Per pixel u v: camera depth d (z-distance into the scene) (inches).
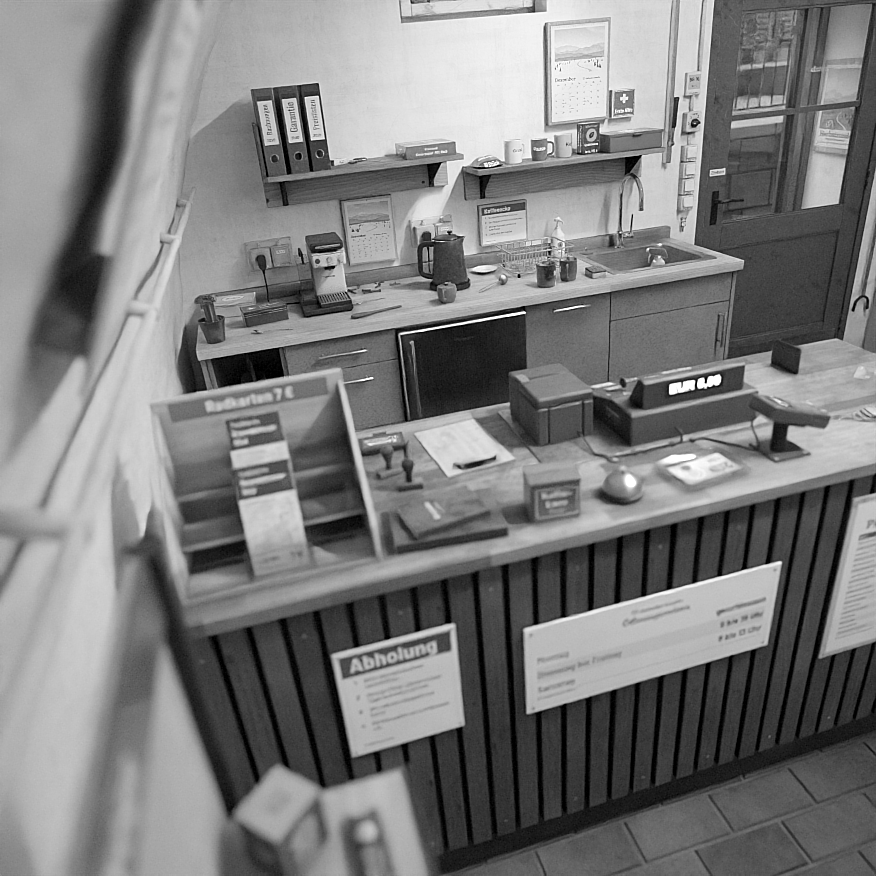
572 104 125.26
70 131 19.49
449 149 113.14
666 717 65.19
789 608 63.20
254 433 50.53
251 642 49.99
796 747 74.80
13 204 16.16
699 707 65.86
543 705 59.56
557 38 119.90
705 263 121.41
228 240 120.99
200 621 47.01
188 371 122.72
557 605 55.43
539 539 51.90
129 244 25.47
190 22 26.42
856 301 160.82
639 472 59.08
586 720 63.46
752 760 73.64
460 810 63.11
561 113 125.42
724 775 73.45
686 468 58.28
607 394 66.76
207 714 26.92
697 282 122.26
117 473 54.12
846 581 63.28
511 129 125.58
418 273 130.46
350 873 27.15
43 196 18.24
